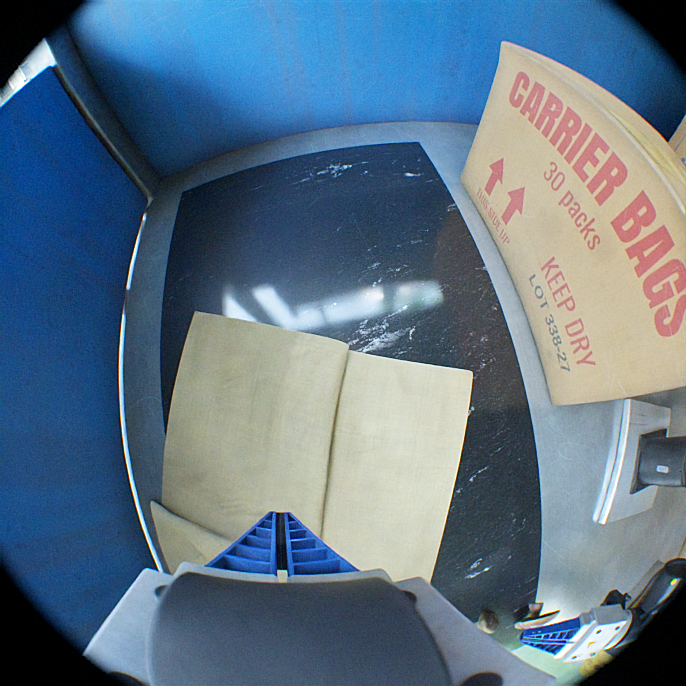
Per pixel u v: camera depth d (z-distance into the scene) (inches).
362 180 11.30
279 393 8.58
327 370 8.48
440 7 5.10
